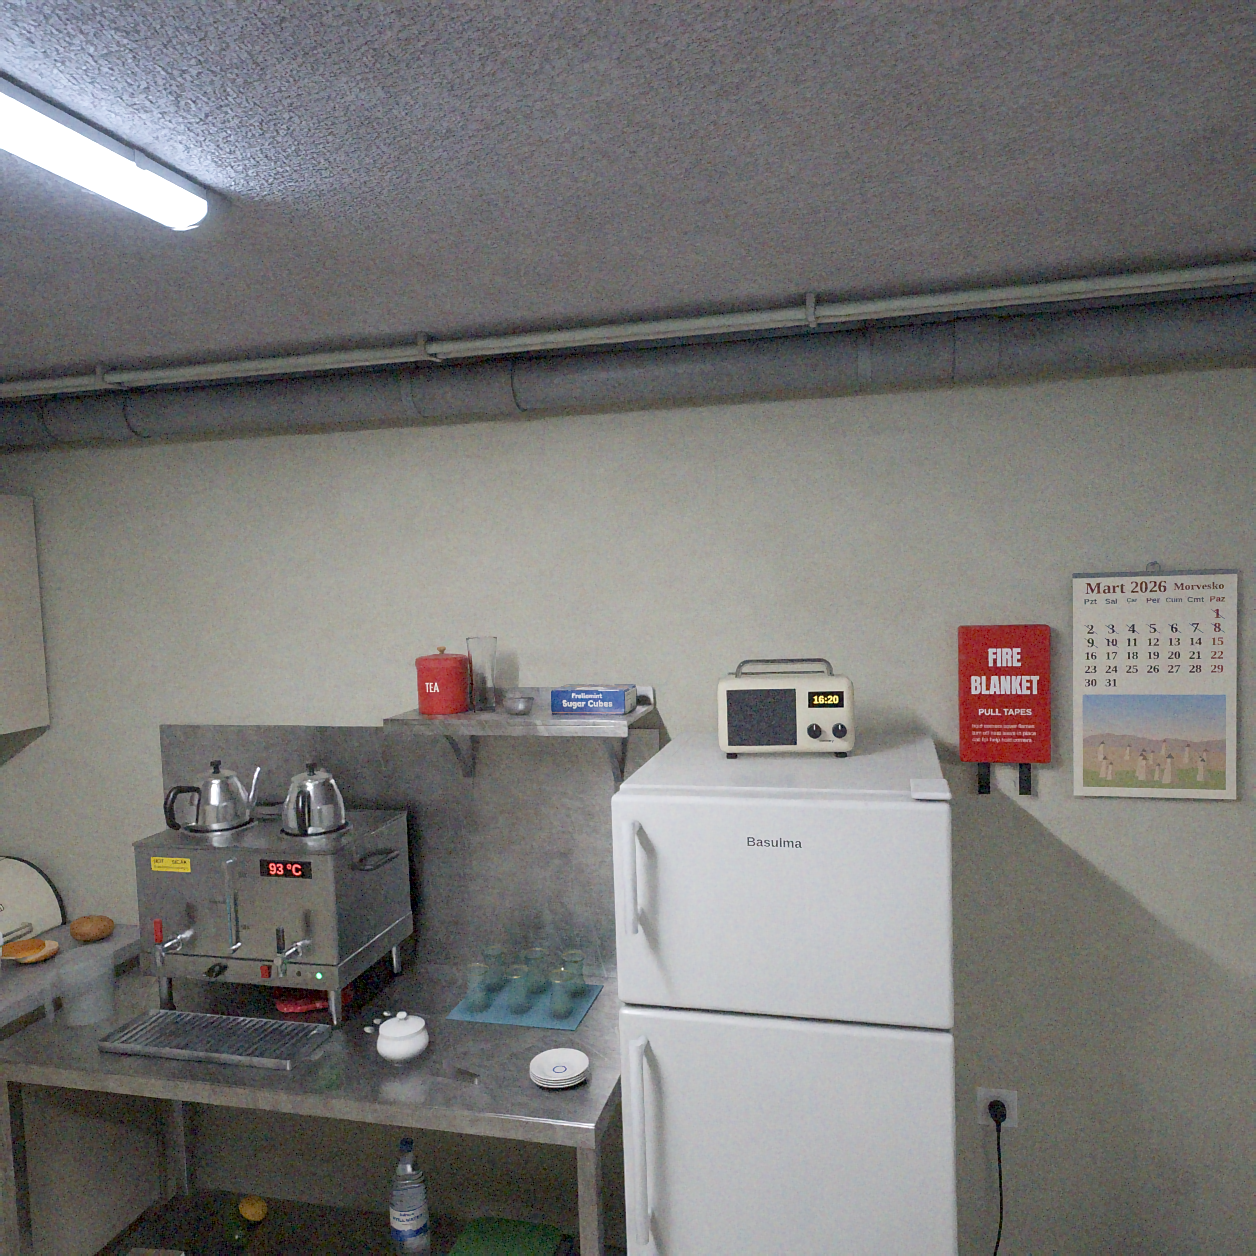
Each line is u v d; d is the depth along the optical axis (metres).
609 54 0.955
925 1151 1.548
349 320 1.915
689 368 2.021
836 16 0.902
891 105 1.083
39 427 2.429
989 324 1.877
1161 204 1.426
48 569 2.639
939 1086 1.535
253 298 1.745
